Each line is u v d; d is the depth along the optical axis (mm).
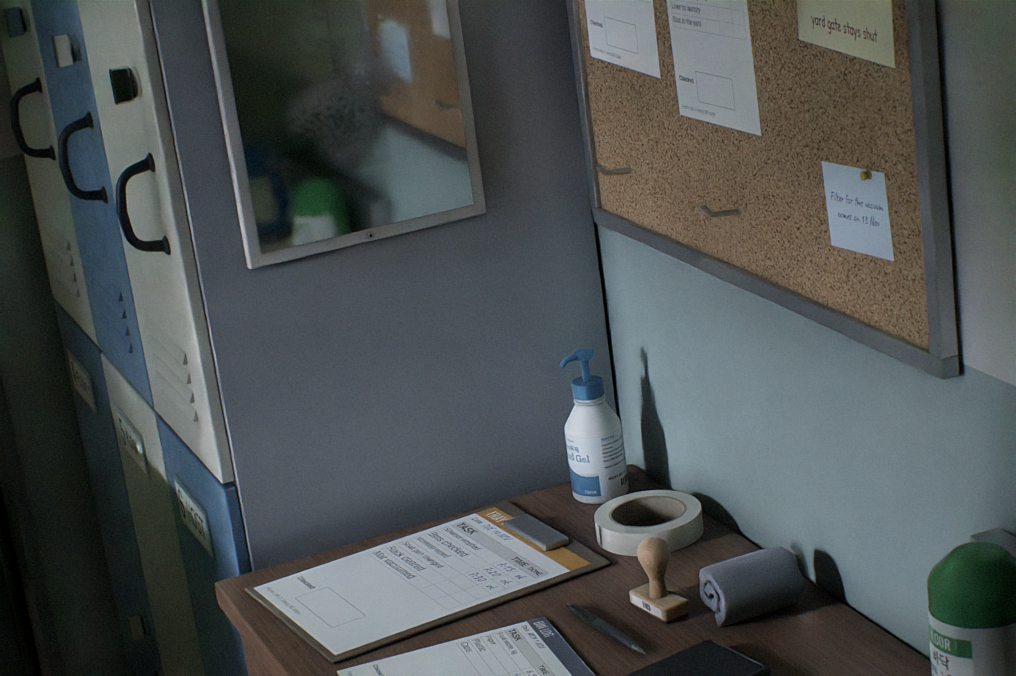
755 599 1999
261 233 2213
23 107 2914
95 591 3237
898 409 1858
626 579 2144
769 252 1982
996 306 1678
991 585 1609
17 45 2838
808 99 1847
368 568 2241
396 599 2159
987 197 1654
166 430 2502
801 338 1994
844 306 1875
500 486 2407
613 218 2281
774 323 2037
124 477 2873
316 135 2210
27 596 3289
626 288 2344
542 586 2145
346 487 2333
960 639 1623
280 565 2290
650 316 2302
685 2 2016
